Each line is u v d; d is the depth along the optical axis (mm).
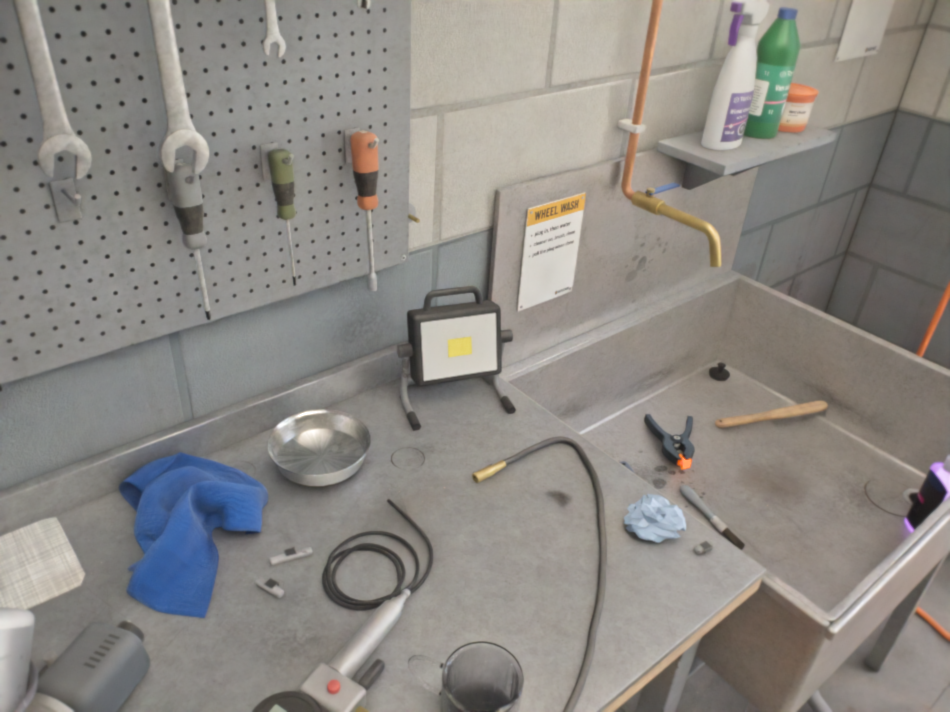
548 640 921
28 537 1005
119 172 890
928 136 2166
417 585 970
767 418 1819
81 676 772
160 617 917
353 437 1193
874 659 1942
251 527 1021
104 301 950
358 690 818
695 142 1529
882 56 2002
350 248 1155
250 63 930
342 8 972
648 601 977
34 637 885
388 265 1219
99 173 877
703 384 1968
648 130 1516
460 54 1145
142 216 931
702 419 1845
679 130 1582
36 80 759
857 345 1744
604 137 1441
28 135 814
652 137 1535
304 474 1075
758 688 1214
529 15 1194
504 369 1533
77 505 1055
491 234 1366
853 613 1079
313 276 1135
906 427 1715
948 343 2297
